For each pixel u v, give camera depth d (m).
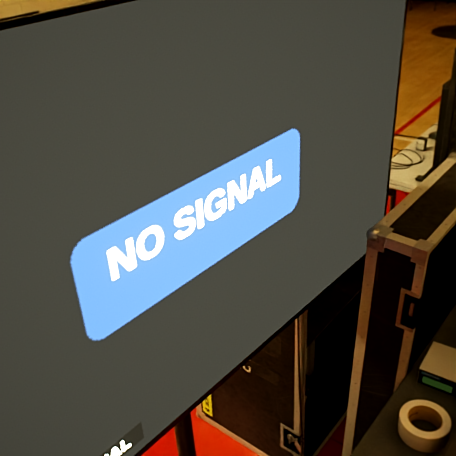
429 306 2.057
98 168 0.820
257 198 1.144
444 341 1.635
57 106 0.739
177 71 0.877
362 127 1.387
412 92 5.801
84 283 0.867
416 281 1.381
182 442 1.464
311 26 1.103
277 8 1.011
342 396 2.396
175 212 0.972
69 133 0.765
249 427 2.163
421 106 5.429
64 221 0.803
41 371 0.856
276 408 1.998
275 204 1.200
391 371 1.561
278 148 1.145
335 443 2.225
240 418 2.177
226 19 0.923
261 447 2.169
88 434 0.978
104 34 0.759
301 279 1.390
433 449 1.317
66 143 0.766
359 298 2.253
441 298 2.009
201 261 1.068
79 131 0.776
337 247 1.486
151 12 0.806
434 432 1.314
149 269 0.967
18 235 0.754
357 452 1.337
